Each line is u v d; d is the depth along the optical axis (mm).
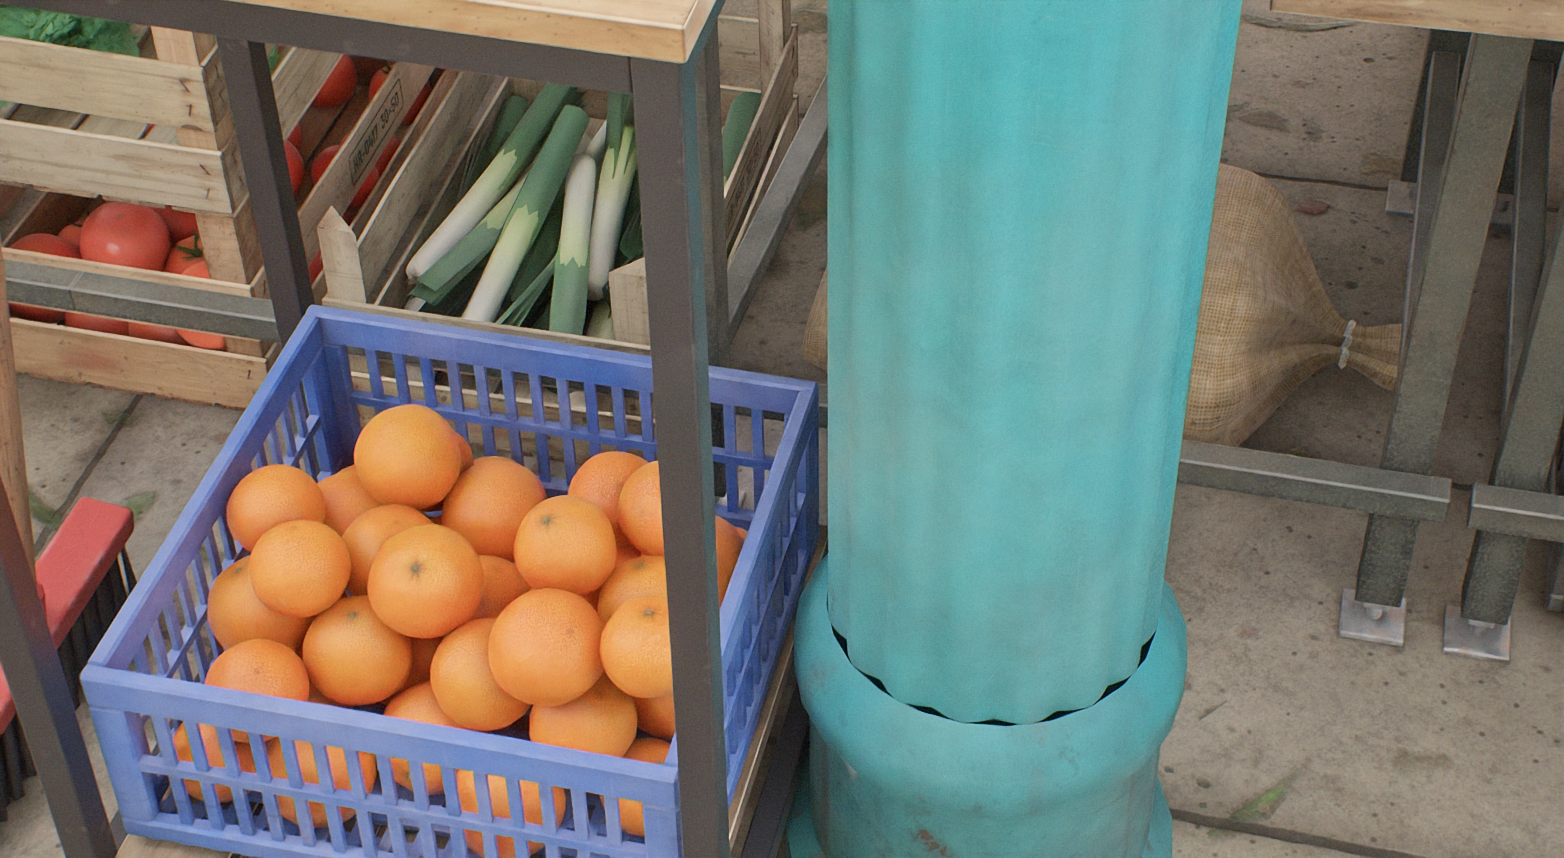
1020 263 1300
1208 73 1264
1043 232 1283
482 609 1677
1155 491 1465
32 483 2123
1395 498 1837
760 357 2239
